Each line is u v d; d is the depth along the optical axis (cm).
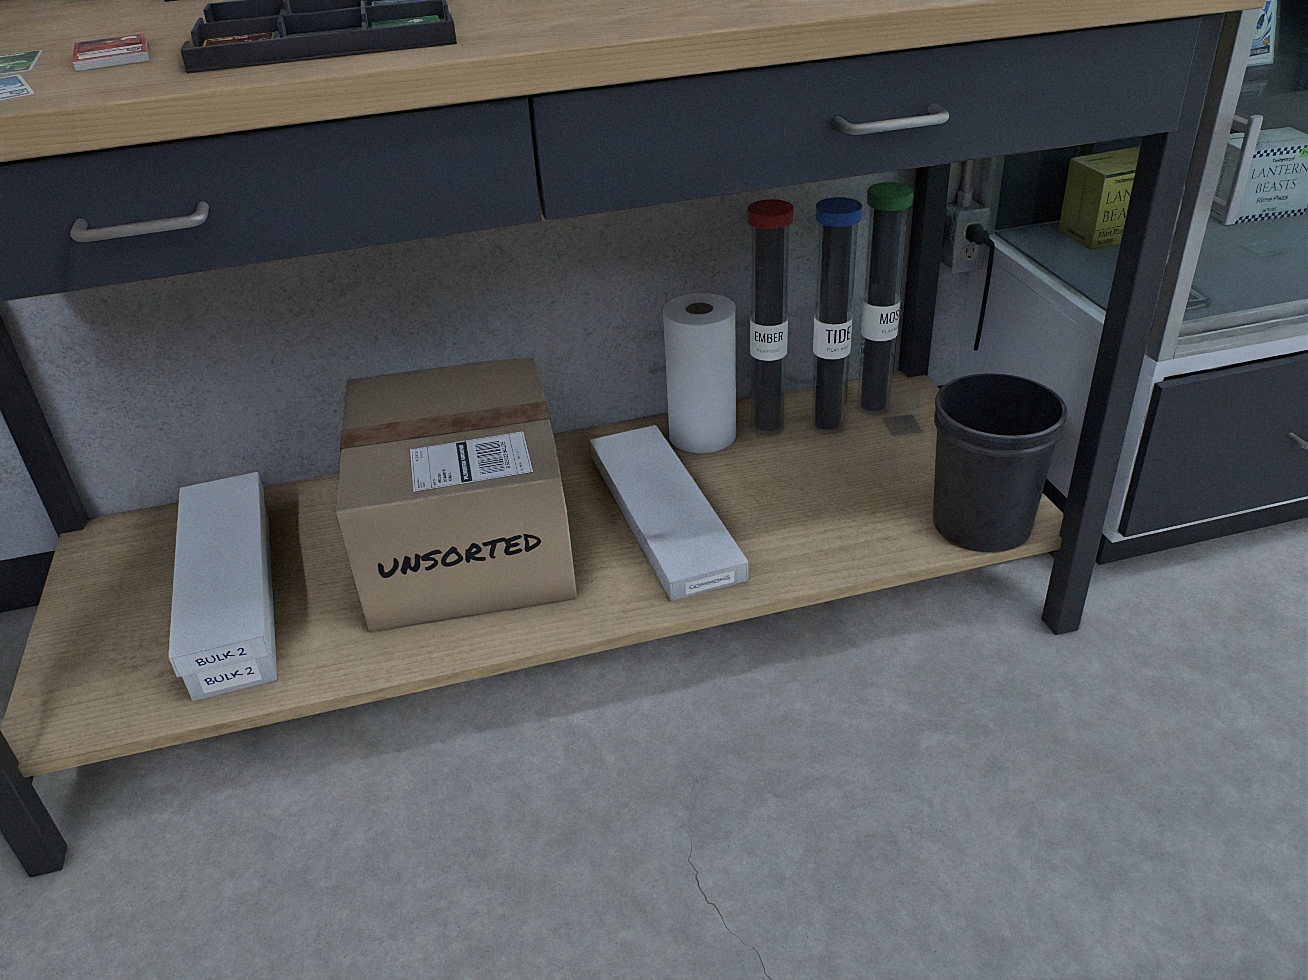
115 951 123.9
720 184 104.1
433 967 120.5
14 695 136.4
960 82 104.7
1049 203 181.8
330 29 101.7
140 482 168.9
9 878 132.7
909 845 130.4
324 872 131.4
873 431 176.8
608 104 97.1
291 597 149.6
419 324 166.6
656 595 146.1
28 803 127.4
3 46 105.5
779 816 134.9
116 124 86.5
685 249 171.3
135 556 159.1
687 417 170.6
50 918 127.8
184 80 90.0
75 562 158.6
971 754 141.4
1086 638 157.8
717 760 142.7
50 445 158.0
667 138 100.2
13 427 153.7
